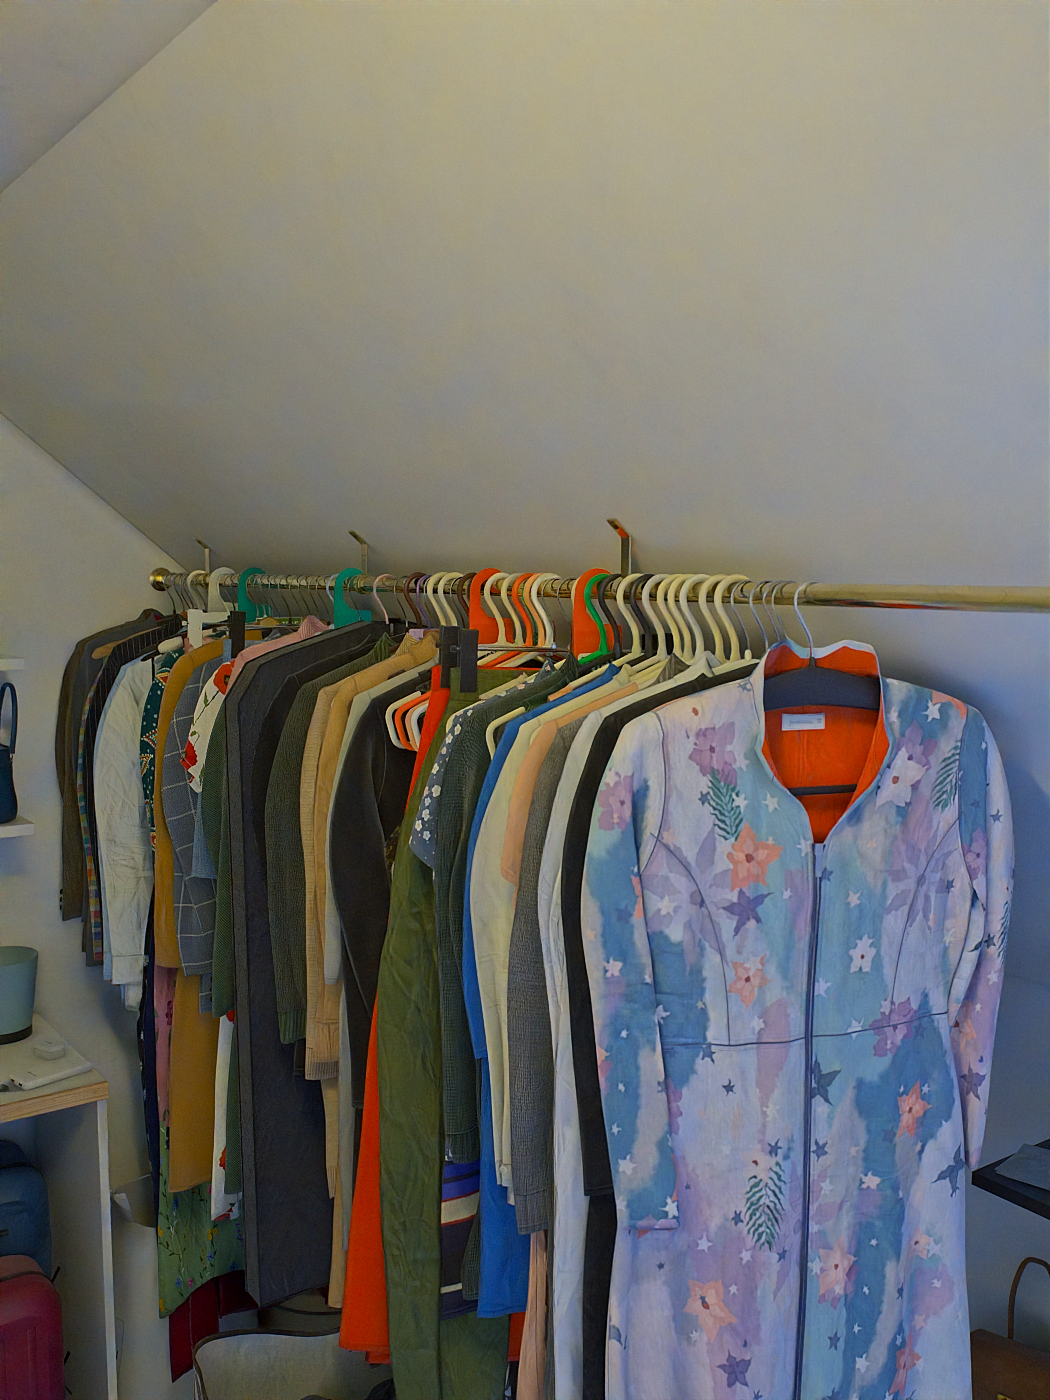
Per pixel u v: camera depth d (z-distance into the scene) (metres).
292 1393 2.277
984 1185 2.075
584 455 1.561
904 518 1.312
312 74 1.232
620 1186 1.411
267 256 1.576
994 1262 2.356
